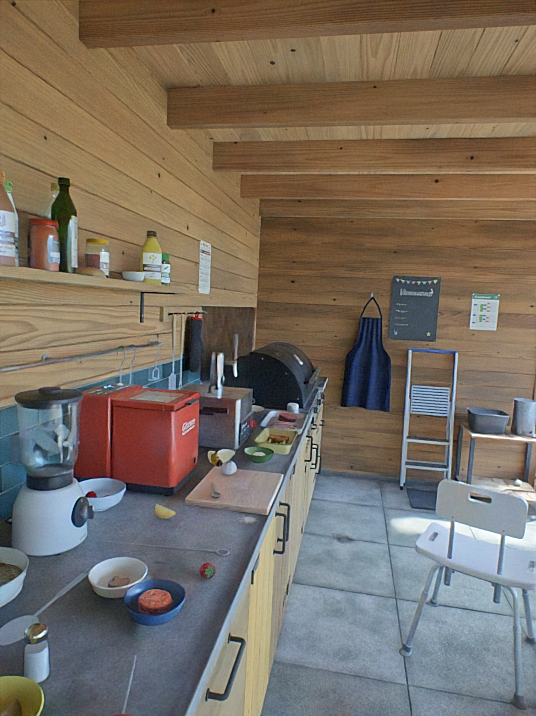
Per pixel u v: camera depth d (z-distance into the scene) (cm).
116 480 143.1
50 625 86.9
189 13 139.3
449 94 191.8
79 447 148.4
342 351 425.0
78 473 149.4
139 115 188.3
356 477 433.5
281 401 277.1
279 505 175.0
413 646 218.5
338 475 436.4
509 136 250.8
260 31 137.4
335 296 421.3
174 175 227.2
